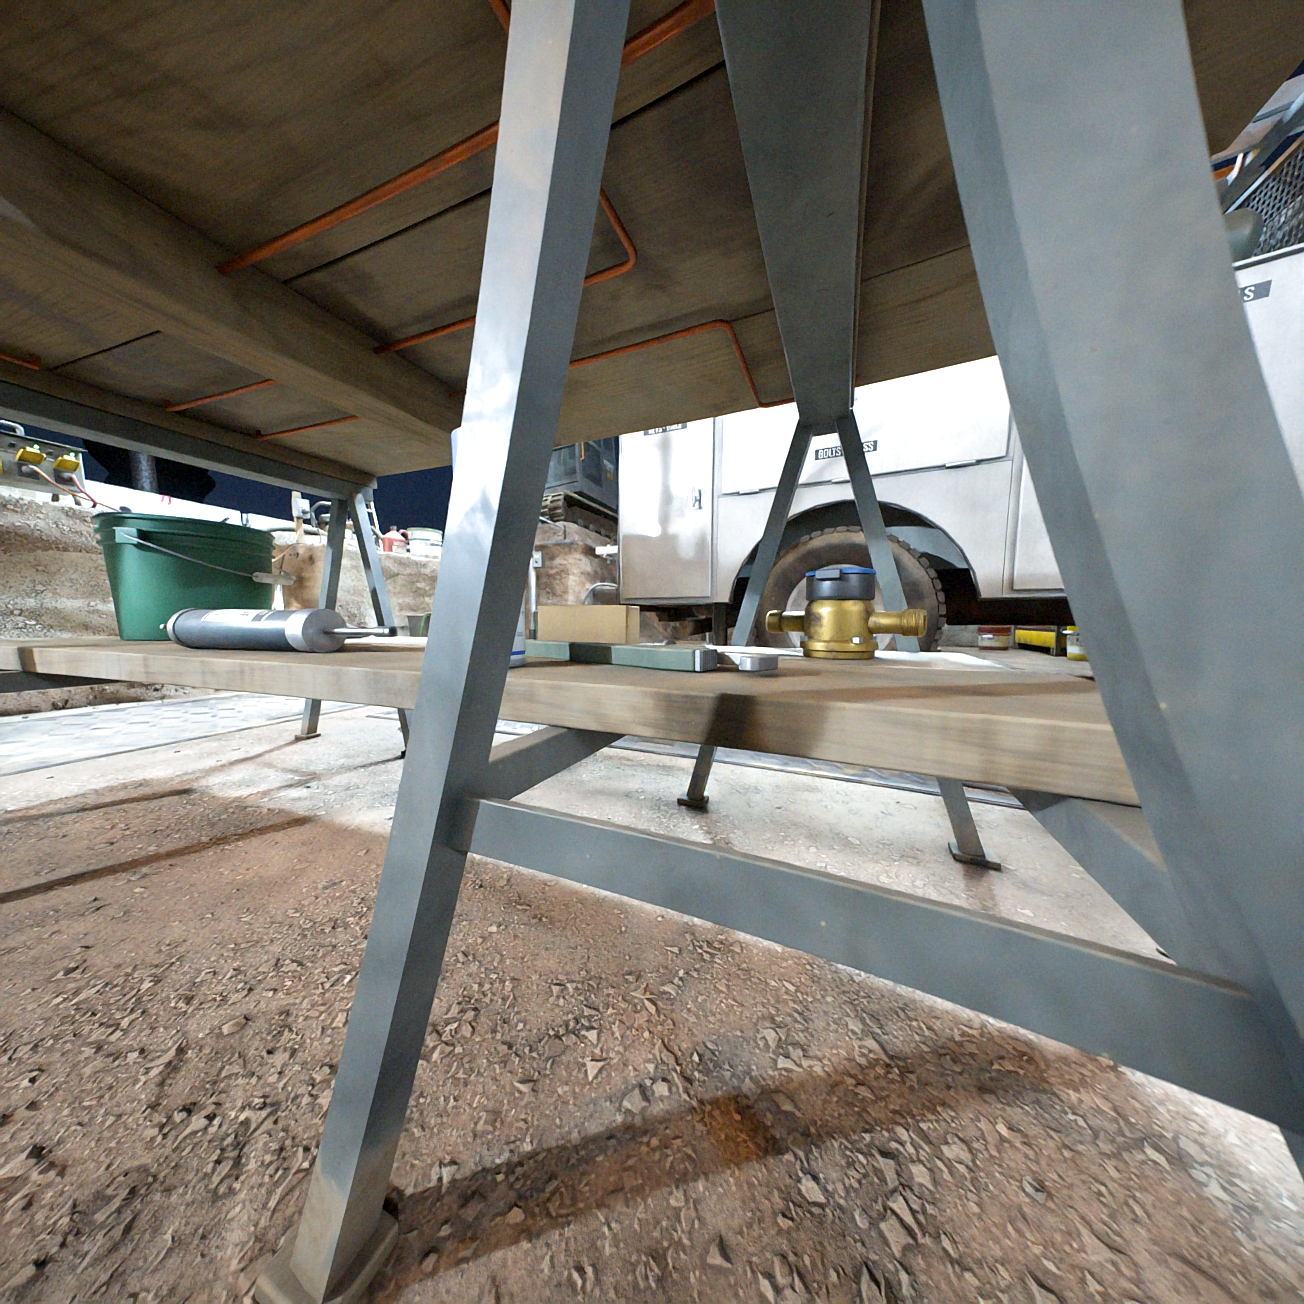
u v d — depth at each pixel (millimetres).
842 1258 310
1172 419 119
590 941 562
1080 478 127
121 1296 312
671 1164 350
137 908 664
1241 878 119
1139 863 189
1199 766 120
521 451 211
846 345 585
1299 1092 128
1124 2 121
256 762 1267
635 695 332
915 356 762
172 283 527
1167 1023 136
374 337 716
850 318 536
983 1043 449
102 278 504
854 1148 364
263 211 517
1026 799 294
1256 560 115
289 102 416
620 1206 329
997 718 244
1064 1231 332
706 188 470
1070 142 125
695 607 3090
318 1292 288
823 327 549
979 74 135
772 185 378
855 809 941
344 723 1697
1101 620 136
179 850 812
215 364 819
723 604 2421
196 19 373
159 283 519
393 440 1116
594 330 682
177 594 931
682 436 2234
